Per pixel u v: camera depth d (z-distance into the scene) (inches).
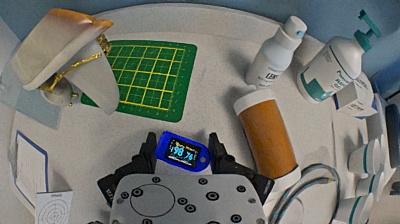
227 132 8.08
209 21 8.81
